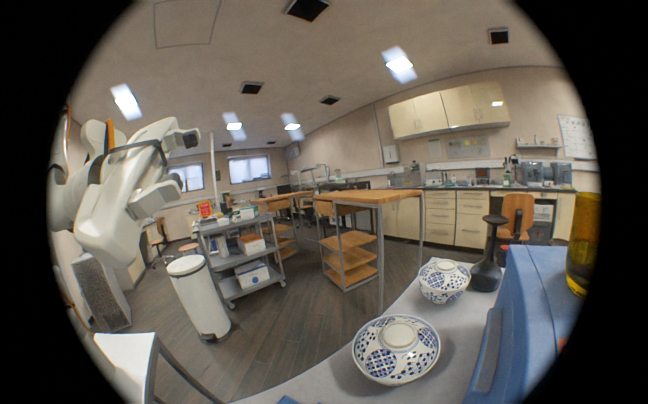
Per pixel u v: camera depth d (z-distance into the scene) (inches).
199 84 57.88
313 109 129.34
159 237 122.48
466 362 4.44
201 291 36.77
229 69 56.32
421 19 30.65
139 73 25.65
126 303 31.90
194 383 10.86
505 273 5.14
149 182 4.30
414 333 5.88
